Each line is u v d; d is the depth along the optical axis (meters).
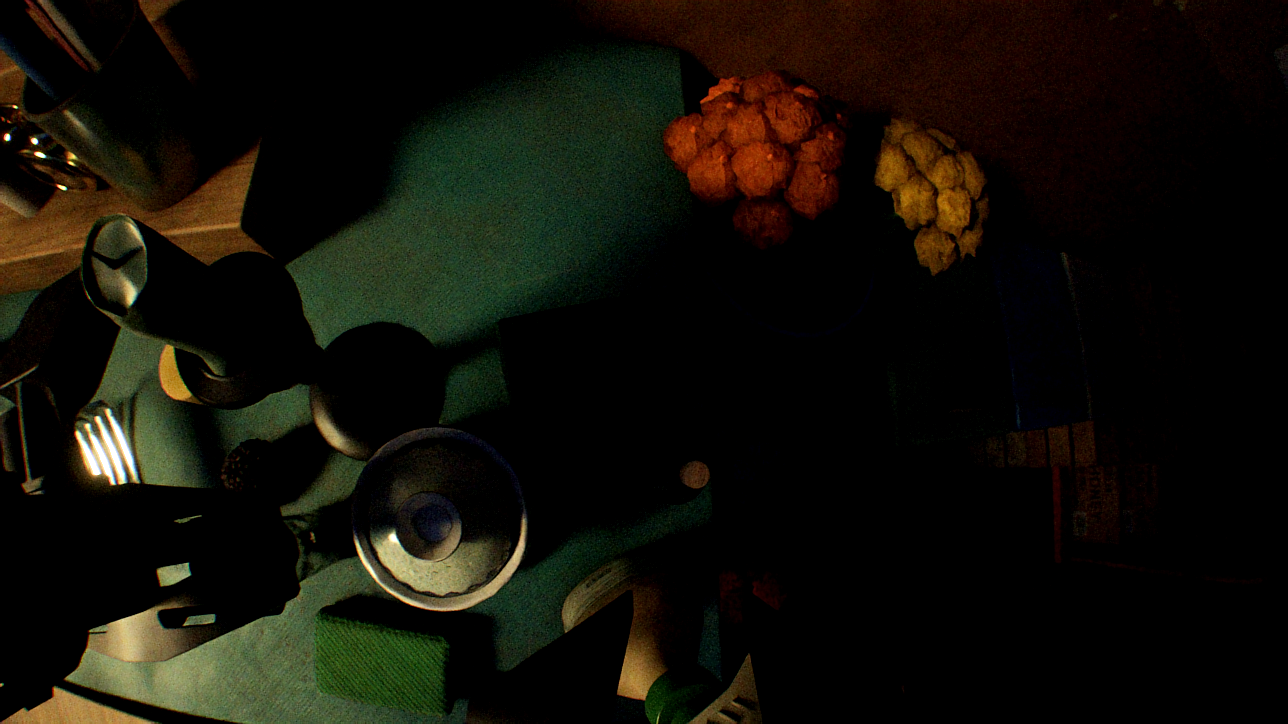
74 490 0.077
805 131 0.311
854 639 1.231
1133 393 0.818
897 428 0.618
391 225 0.317
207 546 0.108
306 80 0.270
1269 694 1.260
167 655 0.095
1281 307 1.402
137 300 0.073
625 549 0.334
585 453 0.337
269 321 0.133
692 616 0.235
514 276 0.340
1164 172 0.556
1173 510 1.080
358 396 0.257
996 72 0.429
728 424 0.603
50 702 0.150
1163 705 1.934
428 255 0.323
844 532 1.271
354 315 0.300
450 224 0.331
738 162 0.329
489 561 0.238
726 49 0.432
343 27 0.310
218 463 0.251
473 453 0.251
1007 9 0.335
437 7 0.333
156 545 0.102
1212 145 0.444
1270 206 0.553
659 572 0.268
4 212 0.137
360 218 0.310
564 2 0.356
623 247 0.370
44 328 0.074
